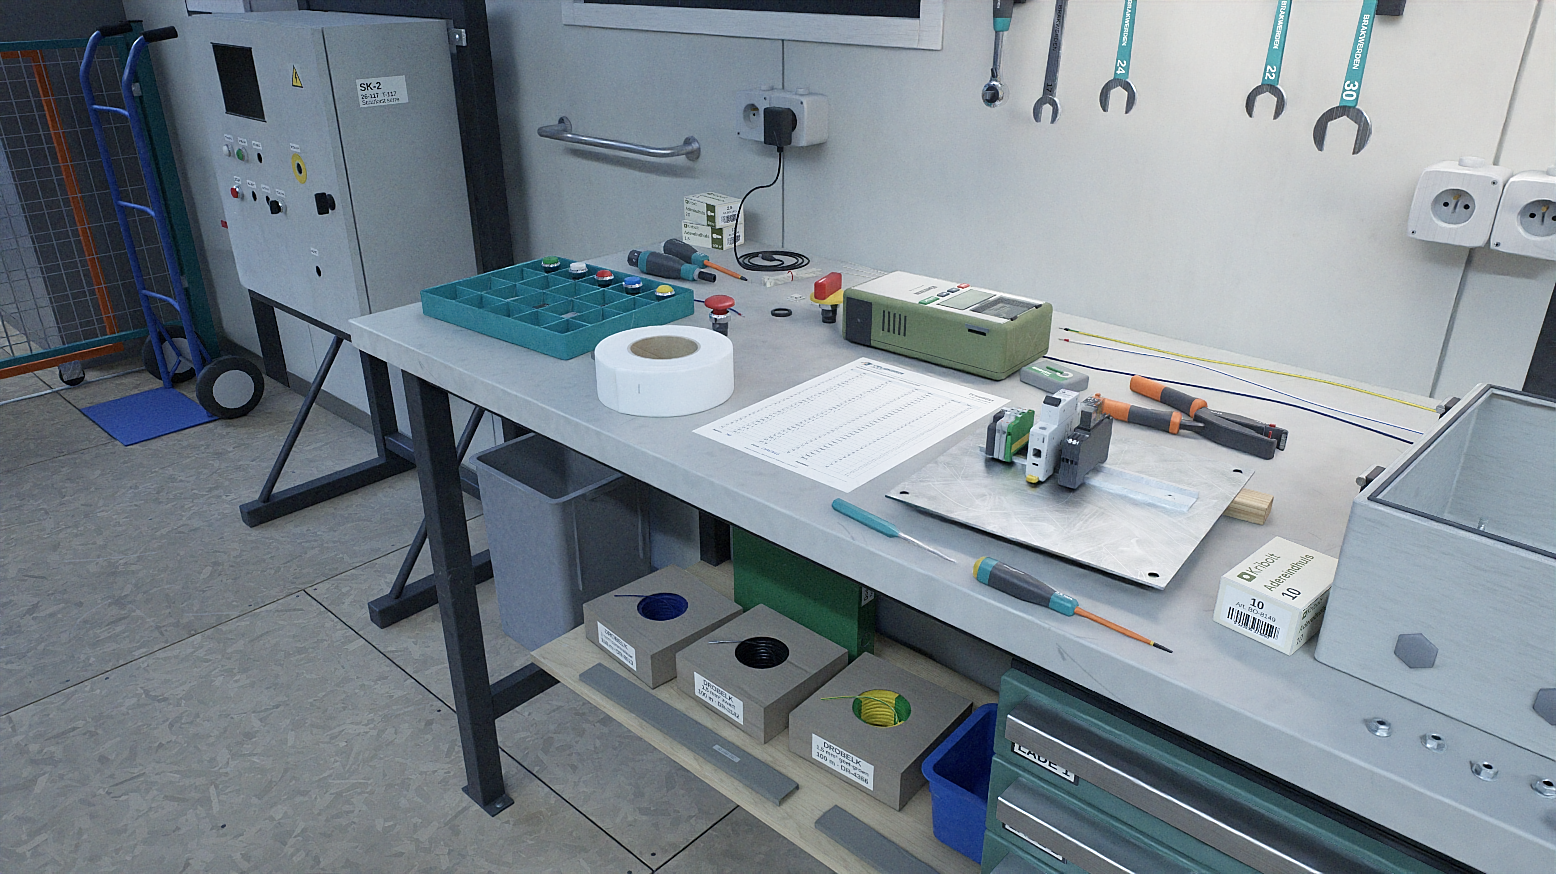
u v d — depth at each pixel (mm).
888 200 1635
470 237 2244
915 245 1627
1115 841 849
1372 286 1211
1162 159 1328
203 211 3592
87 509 2787
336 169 1994
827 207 1723
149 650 2224
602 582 2098
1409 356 1207
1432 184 1092
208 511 2776
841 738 1534
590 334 1326
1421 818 644
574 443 1160
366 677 2140
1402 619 699
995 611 823
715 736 1626
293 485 2911
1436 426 809
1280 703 710
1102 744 825
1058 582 847
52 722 2017
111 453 3099
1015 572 825
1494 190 1058
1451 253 1147
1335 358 1262
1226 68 1244
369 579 2474
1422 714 700
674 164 1938
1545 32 1036
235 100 2379
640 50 1905
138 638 2263
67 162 3376
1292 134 1218
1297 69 1194
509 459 2177
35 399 3474
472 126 2139
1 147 3385
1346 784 670
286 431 3239
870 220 1671
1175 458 1007
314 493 2797
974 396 1199
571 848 1731
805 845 1451
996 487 953
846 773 1543
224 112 2256
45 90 3280
